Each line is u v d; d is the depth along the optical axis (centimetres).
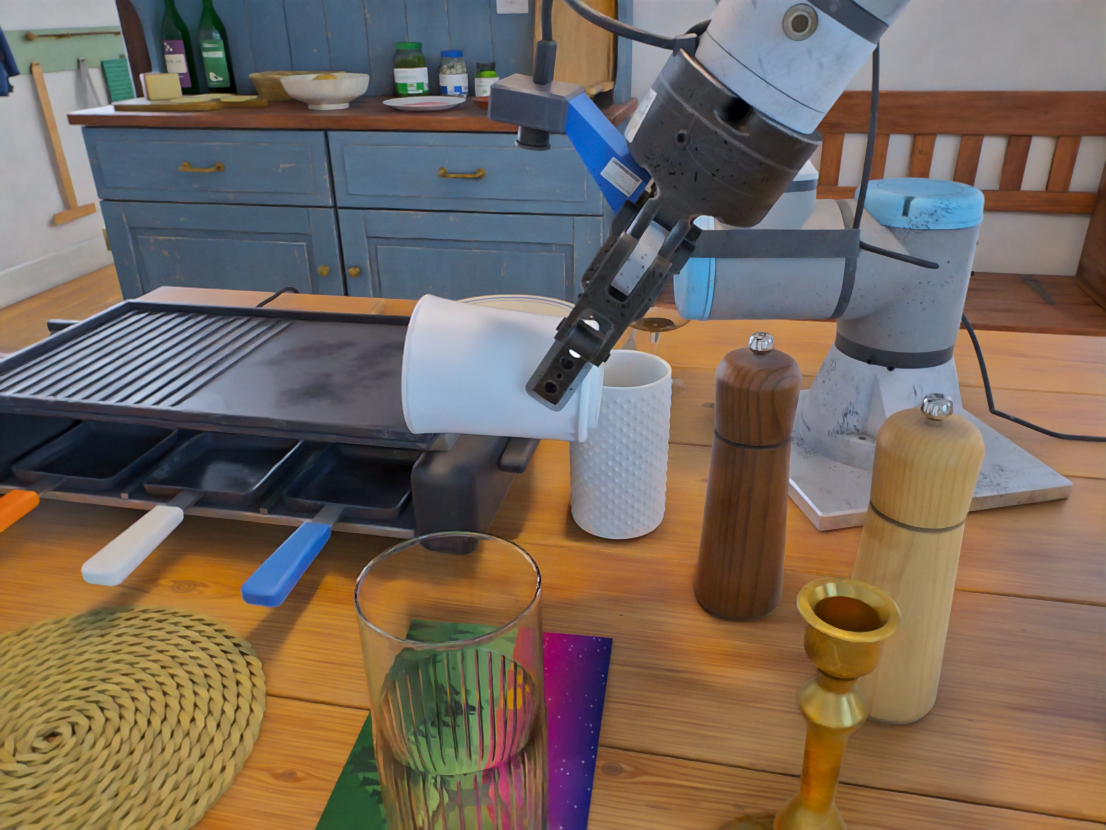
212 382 62.4
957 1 195.9
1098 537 60.3
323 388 61.1
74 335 71.4
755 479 48.5
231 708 46.1
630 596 55.1
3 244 351.9
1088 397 81.3
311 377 63.0
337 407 58.2
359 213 202.1
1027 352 91.7
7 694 47.6
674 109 34.8
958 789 41.3
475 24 218.5
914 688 43.8
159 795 41.2
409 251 204.0
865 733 44.6
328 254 208.5
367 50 227.0
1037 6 193.2
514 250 198.9
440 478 54.1
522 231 195.7
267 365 65.2
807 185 60.2
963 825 39.5
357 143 194.7
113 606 54.2
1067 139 201.6
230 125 197.9
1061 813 40.1
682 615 53.3
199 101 205.1
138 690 47.6
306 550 52.3
